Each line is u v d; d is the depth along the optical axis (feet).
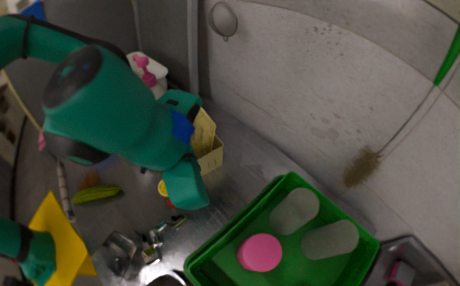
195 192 0.817
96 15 1.605
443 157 0.528
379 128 0.826
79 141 0.427
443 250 0.599
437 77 0.341
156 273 0.955
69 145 0.411
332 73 0.882
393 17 0.438
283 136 1.569
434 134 0.542
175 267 0.998
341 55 0.772
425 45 0.390
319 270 0.968
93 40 0.526
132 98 0.428
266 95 1.421
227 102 1.939
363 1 0.496
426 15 0.302
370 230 1.128
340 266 0.967
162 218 1.211
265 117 1.604
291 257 1.042
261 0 0.879
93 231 1.066
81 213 1.140
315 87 1.031
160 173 1.445
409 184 0.789
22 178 3.719
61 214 1.203
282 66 1.123
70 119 0.306
